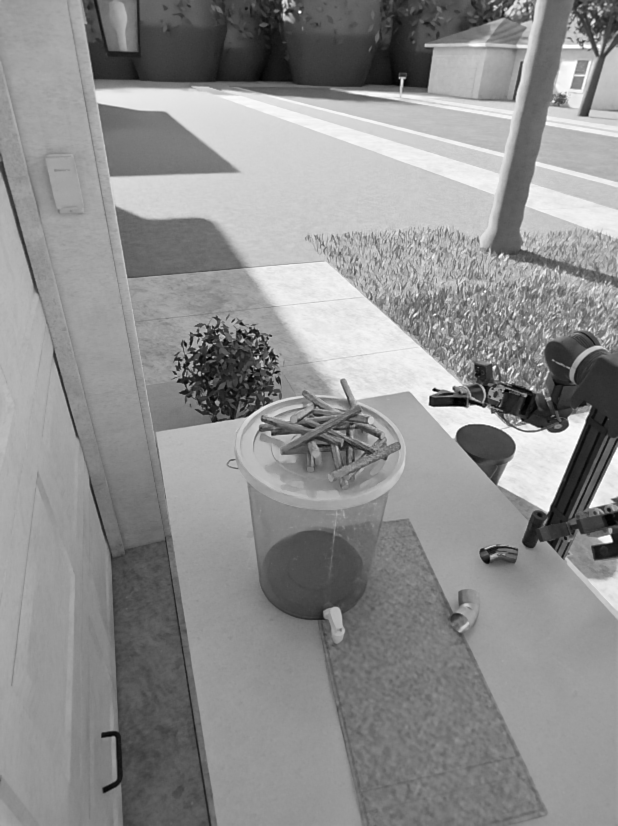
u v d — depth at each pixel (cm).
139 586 203.9
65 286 153.4
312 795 83.2
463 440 241.7
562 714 94.8
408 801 82.5
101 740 130.7
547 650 105.2
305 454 96.2
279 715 93.3
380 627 108.1
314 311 429.7
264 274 499.0
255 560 122.0
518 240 568.5
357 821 80.5
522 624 110.0
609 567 218.3
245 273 499.8
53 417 140.8
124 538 215.2
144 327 395.6
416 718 93.2
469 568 121.9
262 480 87.9
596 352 116.7
